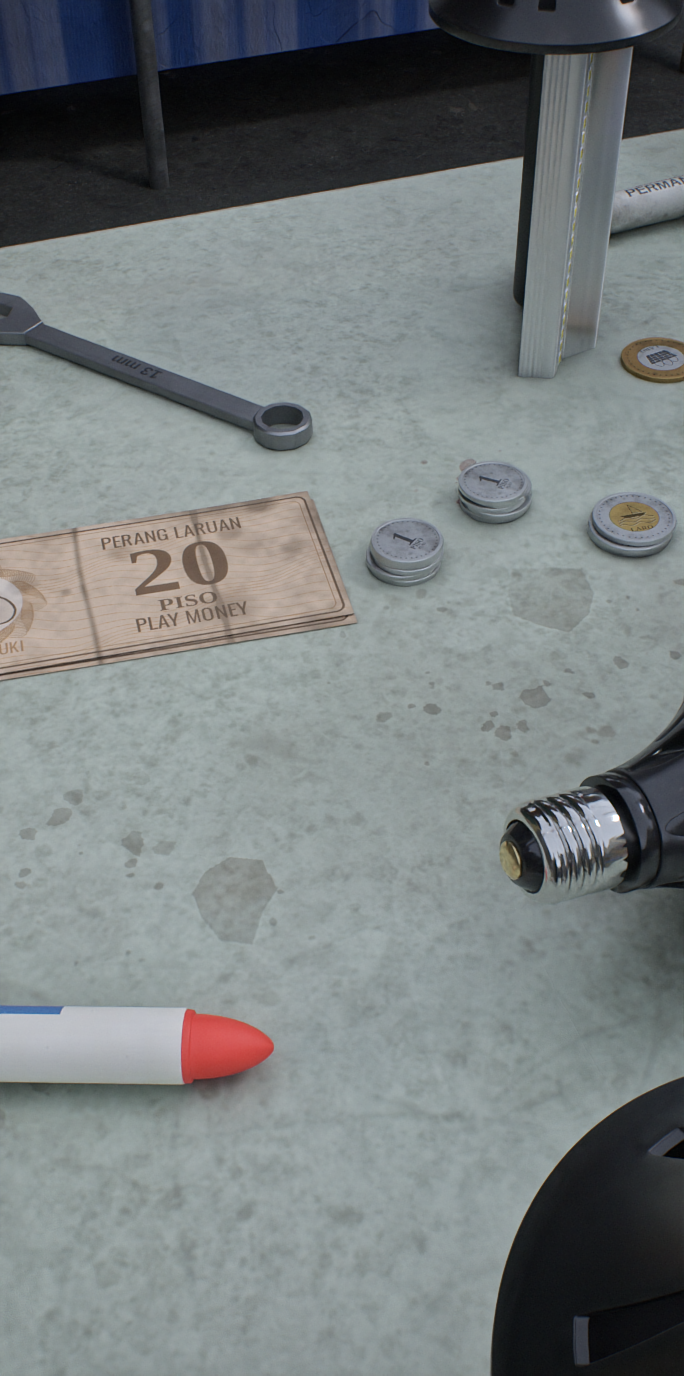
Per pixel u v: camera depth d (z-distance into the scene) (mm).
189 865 372
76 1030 318
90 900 365
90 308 585
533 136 520
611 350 549
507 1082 324
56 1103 323
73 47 2333
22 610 446
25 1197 307
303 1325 286
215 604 446
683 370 533
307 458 503
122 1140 316
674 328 559
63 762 400
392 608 443
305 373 544
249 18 2391
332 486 491
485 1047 330
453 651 428
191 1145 315
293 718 410
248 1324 287
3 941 356
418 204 644
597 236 516
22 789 393
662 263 597
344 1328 285
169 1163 312
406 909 360
